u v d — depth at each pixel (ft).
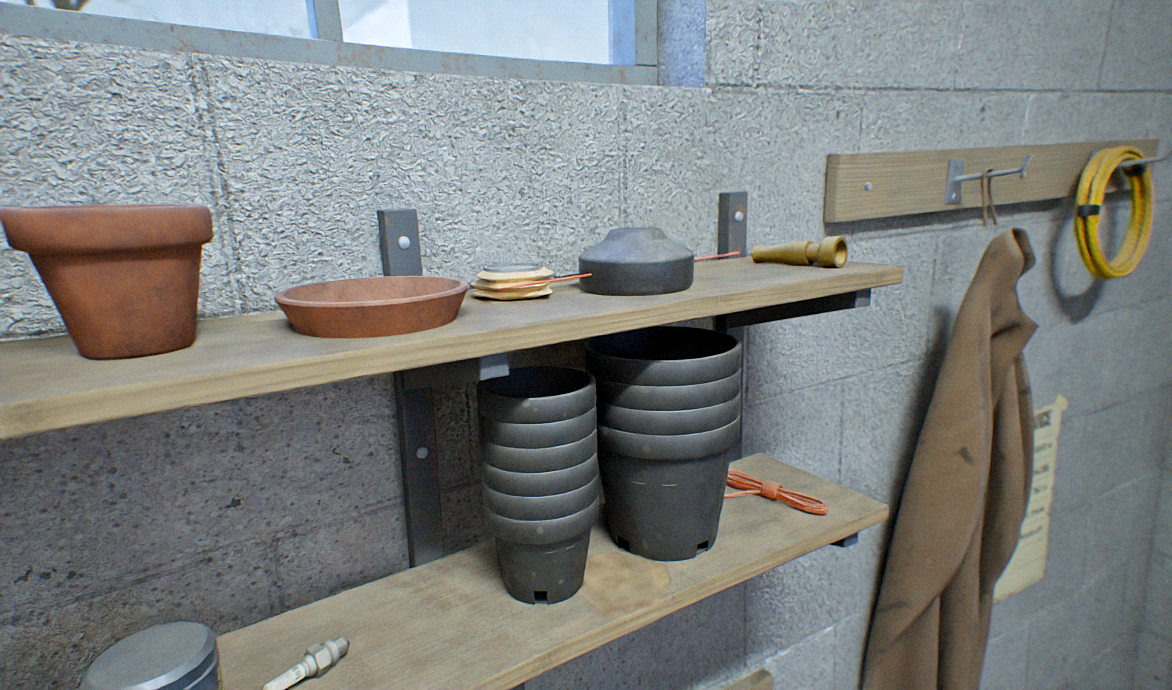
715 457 2.221
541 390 2.228
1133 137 4.583
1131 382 5.218
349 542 2.274
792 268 2.504
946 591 3.877
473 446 2.464
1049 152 3.999
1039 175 3.992
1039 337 4.457
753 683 3.340
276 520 2.141
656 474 2.188
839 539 2.540
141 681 1.552
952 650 3.879
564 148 2.448
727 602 3.335
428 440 2.286
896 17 3.247
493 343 1.653
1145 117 4.610
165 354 1.498
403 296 1.950
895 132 3.396
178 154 1.854
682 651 3.220
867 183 3.237
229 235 1.949
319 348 1.505
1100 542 5.401
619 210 2.623
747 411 3.192
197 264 1.534
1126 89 4.423
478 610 2.085
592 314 1.795
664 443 2.130
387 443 2.283
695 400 2.109
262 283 2.005
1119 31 4.252
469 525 2.503
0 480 1.788
